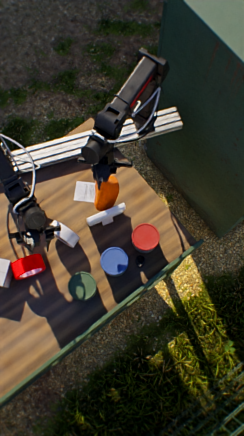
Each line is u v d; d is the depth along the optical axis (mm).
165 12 1545
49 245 1743
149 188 1796
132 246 1740
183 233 1751
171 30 1583
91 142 1356
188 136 2052
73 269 1720
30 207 1444
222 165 1948
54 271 1719
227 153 1835
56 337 1660
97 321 1595
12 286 1706
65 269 1720
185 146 2158
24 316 1679
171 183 2711
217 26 1330
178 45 1609
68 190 1797
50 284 1707
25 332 1665
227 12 1341
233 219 2247
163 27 1620
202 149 2015
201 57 1534
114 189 1652
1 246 1744
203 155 2049
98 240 1747
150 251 1722
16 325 1671
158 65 1387
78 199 1787
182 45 1586
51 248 1740
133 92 1352
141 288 1621
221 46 1397
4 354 1646
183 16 1465
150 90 1517
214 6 1347
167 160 2505
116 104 1344
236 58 1317
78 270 1719
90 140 1367
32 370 1632
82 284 1626
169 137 2256
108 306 1685
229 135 1723
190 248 1655
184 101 1857
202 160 2095
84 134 1811
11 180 1422
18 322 1674
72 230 1757
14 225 1764
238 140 1689
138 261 1726
